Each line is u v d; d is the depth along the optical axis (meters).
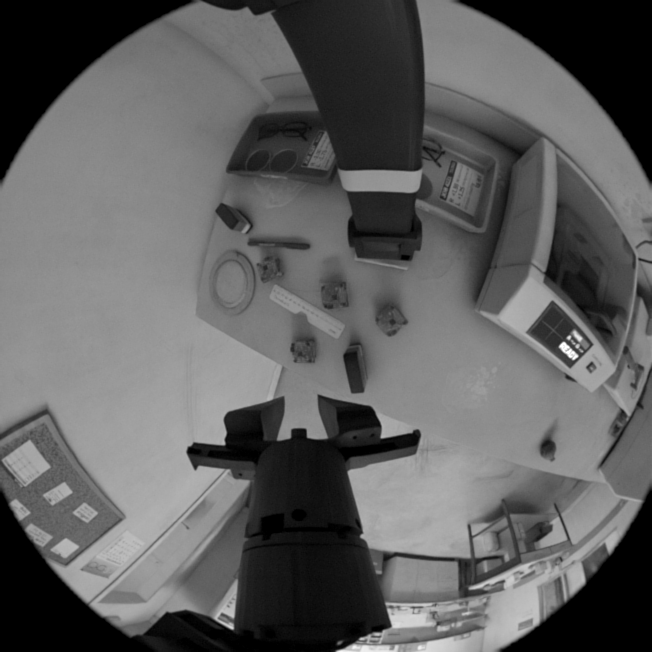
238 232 0.393
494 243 0.260
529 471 1.056
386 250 0.197
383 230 0.166
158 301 0.398
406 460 1.394
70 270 0.153
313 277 0.370
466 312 0.305
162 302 0.412
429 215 0.286
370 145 0.078
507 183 0.215
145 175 0.211
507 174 0.208
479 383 0.321
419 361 0.348
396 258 0.208
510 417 0.308
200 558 1.196
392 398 0.378
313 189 0.330
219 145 0.314
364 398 0.395
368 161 0.090
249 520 0.064
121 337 0.320
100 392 0.280
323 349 0.396
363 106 0.053
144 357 0.405
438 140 0.222
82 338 0.216
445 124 0.216
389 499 1.543
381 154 0.083
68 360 0.186
